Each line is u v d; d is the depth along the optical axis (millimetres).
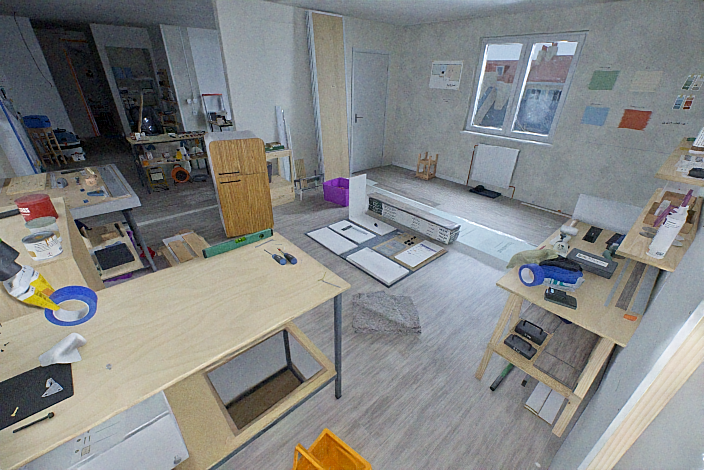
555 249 1942
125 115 6910
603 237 2117
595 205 2212
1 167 3384
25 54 5624
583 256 1795
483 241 3576
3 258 781
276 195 4339
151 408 1171
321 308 2499
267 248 1690
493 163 4828
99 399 900
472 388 1889
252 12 3722
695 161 1230
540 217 4217
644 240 1297
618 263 1742
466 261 3183
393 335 2258
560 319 2017
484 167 4956
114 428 1103
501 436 1640
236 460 1511
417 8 3956
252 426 1427
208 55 6638
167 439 1194
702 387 499
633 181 3725
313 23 4145
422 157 5916
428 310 2506
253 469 1479
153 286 1373
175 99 6649
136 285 1376
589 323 1368
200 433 1395
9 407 869
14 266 817
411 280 2867
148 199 4494
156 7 4315
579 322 1374
